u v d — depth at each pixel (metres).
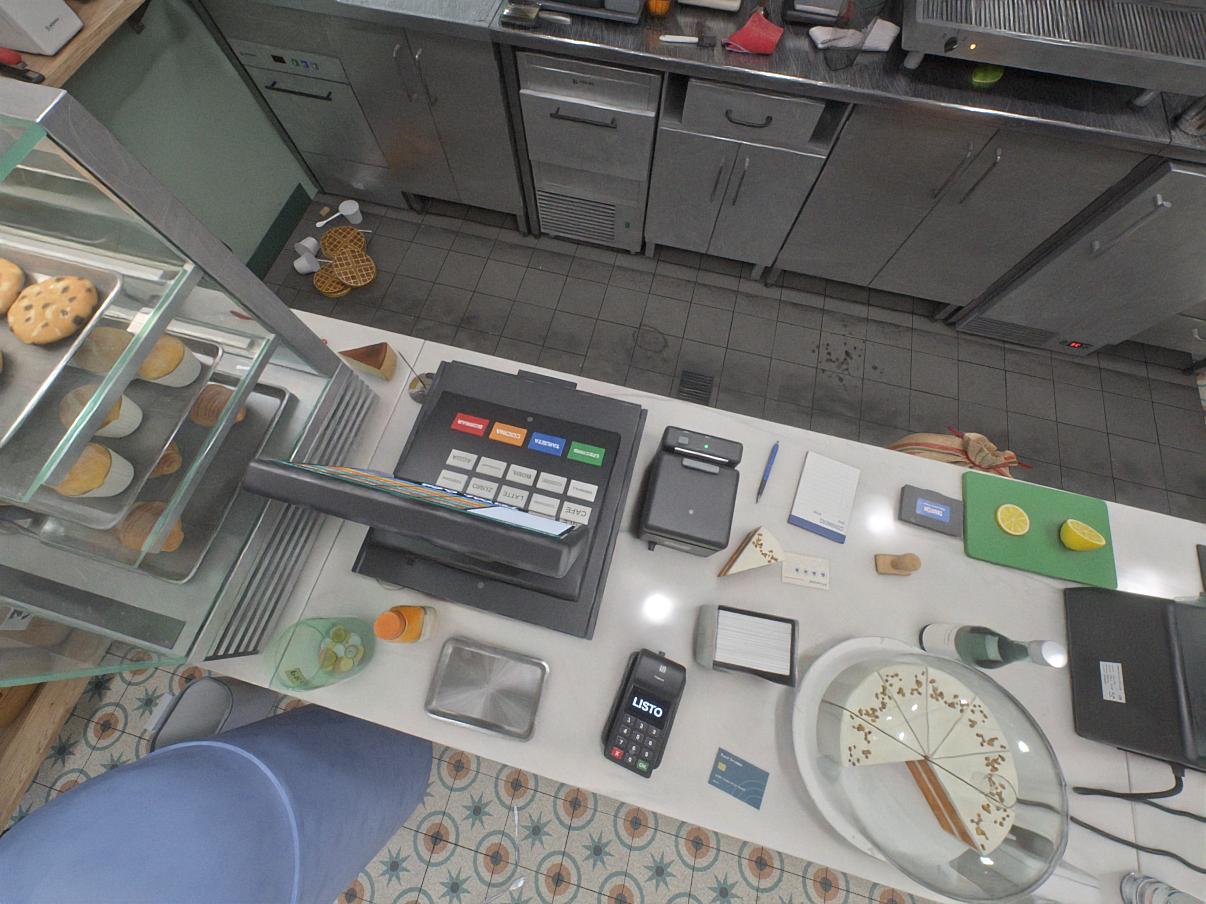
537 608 0.735
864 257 1.859
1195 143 1.250
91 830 0.672
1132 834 0.714
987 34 1.181
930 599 0.833
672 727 0.765
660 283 2.190
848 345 2.072
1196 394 1.984
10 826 1.474
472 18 1.456
